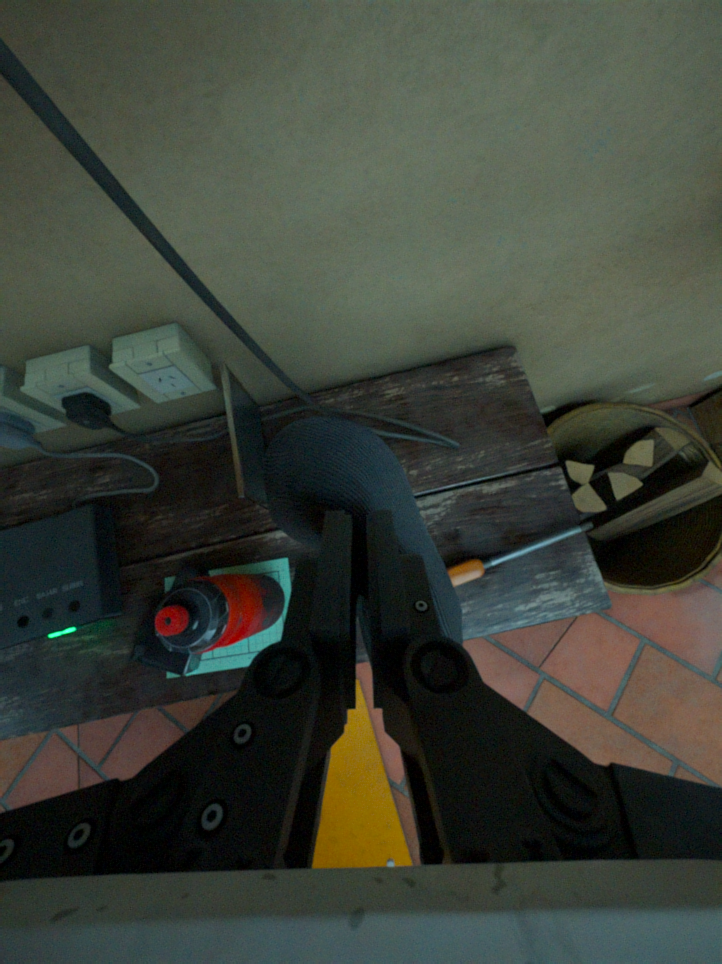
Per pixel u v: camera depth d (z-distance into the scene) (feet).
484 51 0.756
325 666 0.213
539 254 1.329
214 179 0.875
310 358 1.629
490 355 1.801
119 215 0.905
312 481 0.383
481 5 0.691
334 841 2.994
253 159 0.853
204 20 0.636
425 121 0.854
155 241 0.531
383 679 0.208
